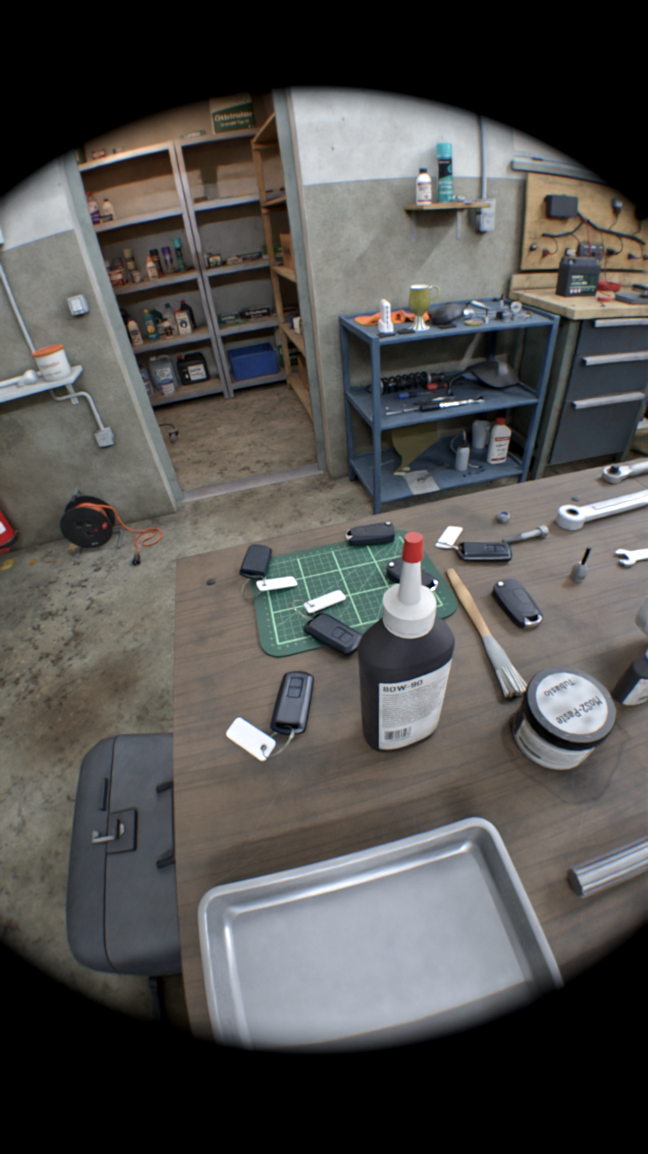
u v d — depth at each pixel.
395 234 1.667
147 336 3.412
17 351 1.638
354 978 0.259
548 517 0.607
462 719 0.400
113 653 1.644
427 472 2.126
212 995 0.234
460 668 0.441
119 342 1.829
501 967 0.250
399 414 1.808
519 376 2.121
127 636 1.703
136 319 3.328
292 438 2.874
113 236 2.890
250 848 0.336
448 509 0.646
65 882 1.042
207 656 0.489
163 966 0.701
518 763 0.362
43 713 1.464
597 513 0.580
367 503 2.210
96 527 2.062
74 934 0.654
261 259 3.000
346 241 1.653
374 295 1.823
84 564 2.091
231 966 0.269
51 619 1.823
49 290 1.525
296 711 0.412
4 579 2.079
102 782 0.851
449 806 0.343
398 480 2.102
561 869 0.295
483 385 1.970
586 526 0.584
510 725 0.389
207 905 0.279
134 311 3.284
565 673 0.354
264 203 2.646
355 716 0.415
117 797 0.842
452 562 0.560
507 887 0.275
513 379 1.876
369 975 0.259
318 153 1.413
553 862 0.299
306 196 1.513
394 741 0.364
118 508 2.242
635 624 0.452
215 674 0.469
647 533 0.559
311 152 1.406
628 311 1.583
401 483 2.079
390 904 0.293
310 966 0.267
